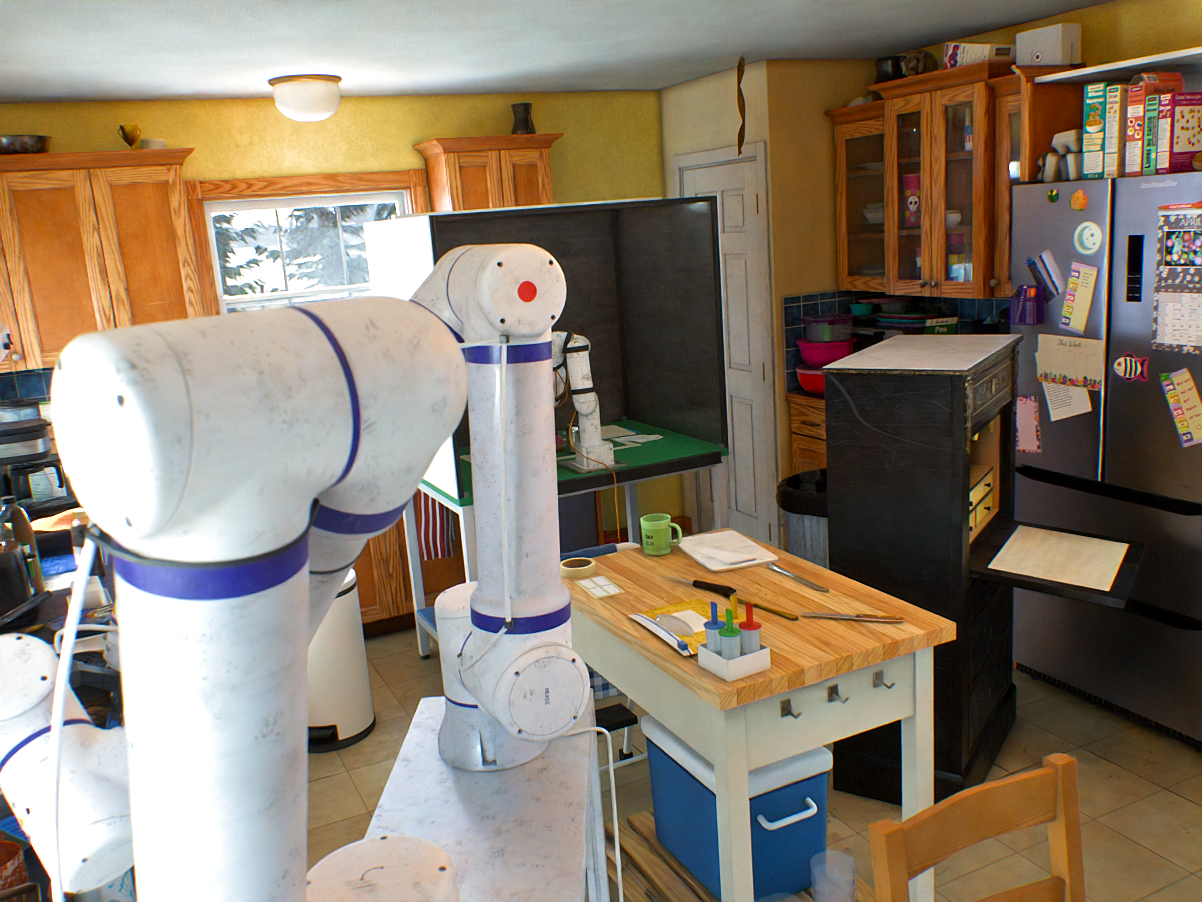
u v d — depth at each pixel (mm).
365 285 5127
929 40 4505
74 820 996
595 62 4409
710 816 2575
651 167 5622
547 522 1593
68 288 4243
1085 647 3607
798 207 4915
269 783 770
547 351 1556
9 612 2356
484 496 1577
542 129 5321
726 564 2712
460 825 1632
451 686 1798
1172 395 3160
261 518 686
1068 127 3670
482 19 3308
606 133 5476
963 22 4089
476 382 1545
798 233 4939
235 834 767
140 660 713
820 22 3840
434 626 4285
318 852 3178
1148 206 3131
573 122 5387
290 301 4998
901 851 1454
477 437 1565
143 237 4331
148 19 2947
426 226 3462
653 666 2347
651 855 2837
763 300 4997
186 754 732
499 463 1553
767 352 5037
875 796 3230
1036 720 3638
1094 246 3318
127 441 618
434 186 5030
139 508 630
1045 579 2931
